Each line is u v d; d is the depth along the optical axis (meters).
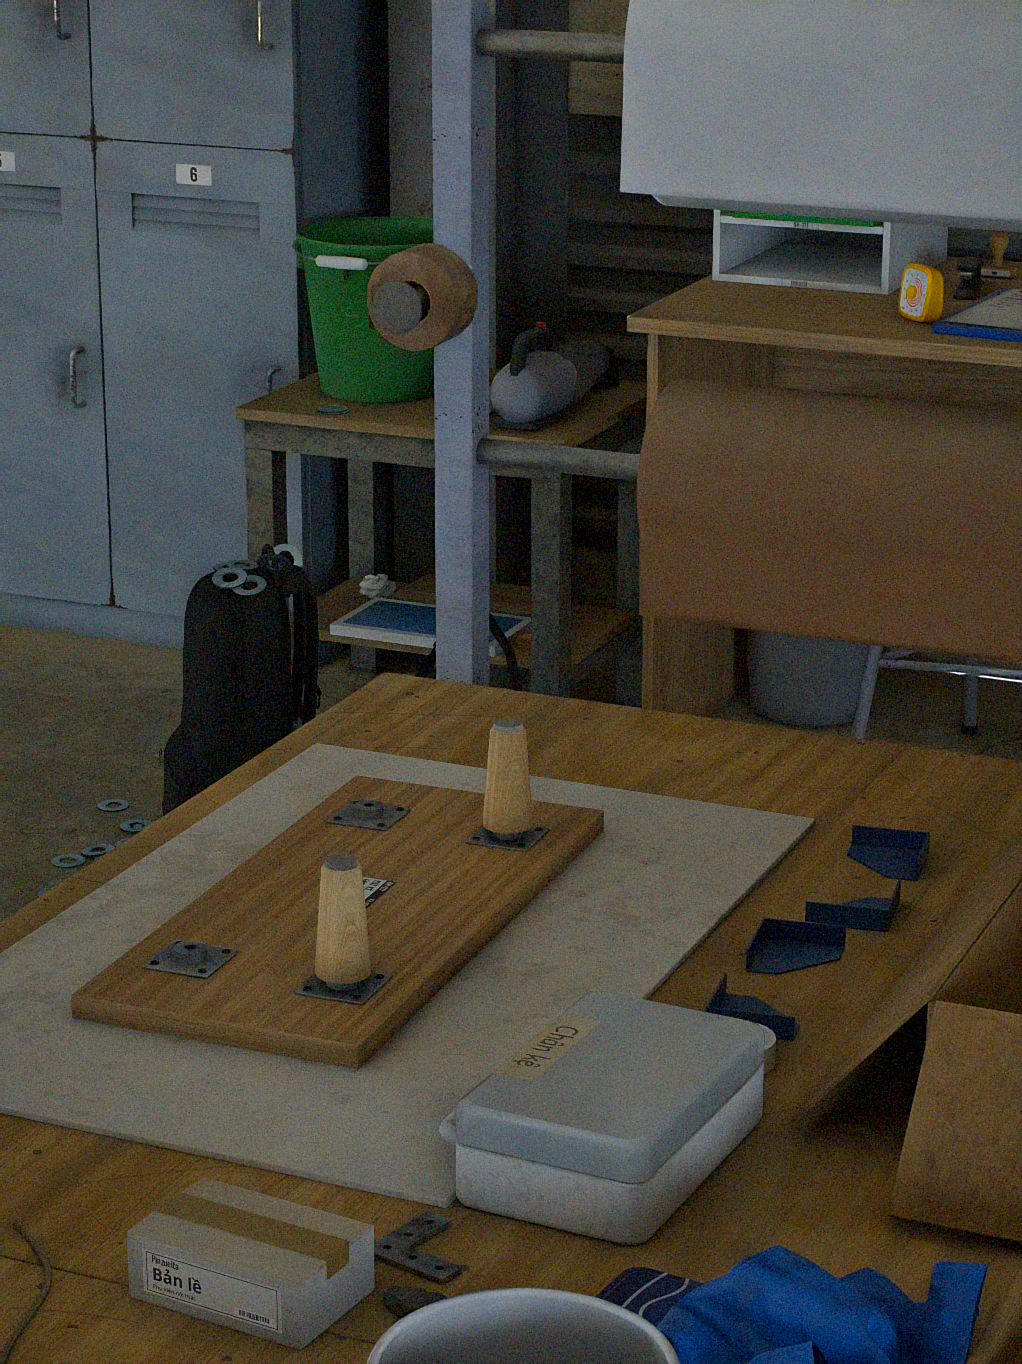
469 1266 1.806
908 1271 1.801
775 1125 1.982
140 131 5.264
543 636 4.863
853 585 2.674
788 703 5.160
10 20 5.304
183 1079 2.032
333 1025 2.071
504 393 4.790
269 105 5.149
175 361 5.370
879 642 2.681
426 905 2.273
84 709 5.250
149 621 5.580
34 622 5.685
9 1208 1.874
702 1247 1.829
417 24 5.155
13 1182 1.906
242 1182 1.907
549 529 4.803
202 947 2.173
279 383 5.298
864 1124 1.984
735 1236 1.841
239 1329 1.733
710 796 2.562
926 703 5.283
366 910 2.264
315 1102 2.000
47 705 5.270
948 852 2.441
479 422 2.860
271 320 5.268
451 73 2.751
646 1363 1.250
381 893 2.295
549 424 4.850
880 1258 1.816
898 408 2.676
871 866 2.407
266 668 4.388
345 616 5.105
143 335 5.381
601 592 5.687
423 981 2.141
